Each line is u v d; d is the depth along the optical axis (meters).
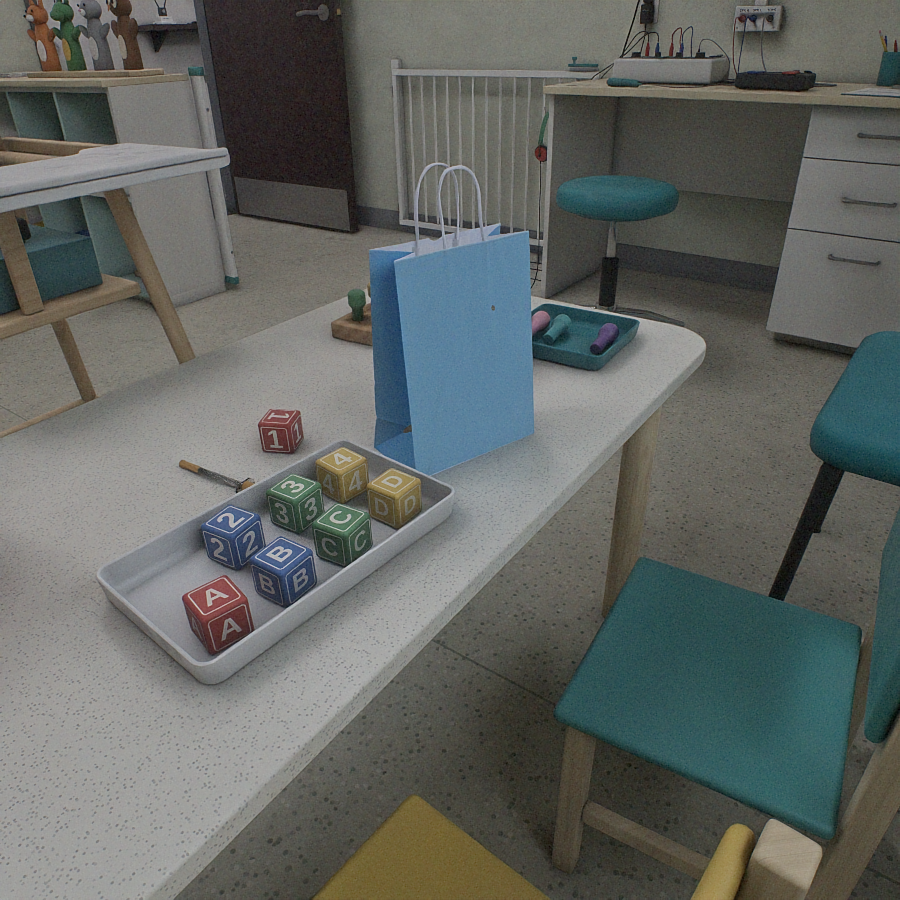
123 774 0.407
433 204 3.470
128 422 0.786
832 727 0.685
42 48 2.630
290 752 0.418
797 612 0.822
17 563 0.576
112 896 0.347
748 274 2.724
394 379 0.670
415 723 1.045
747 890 0.352
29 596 0.541
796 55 2.325
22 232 1.044
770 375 2.059
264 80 3.511
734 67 2.327
